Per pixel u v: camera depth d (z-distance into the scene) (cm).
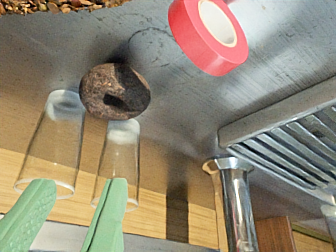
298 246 114.1
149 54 30.8
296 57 31.1
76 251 35.0
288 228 86.7
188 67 32.5
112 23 27.5
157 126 43.8
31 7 19.6
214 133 45.5
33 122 43.1
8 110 40.5
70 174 57.5
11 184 49.5
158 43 29.5
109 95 33.0
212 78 34.1
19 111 40.6
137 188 68.0
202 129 44.4
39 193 14.8
